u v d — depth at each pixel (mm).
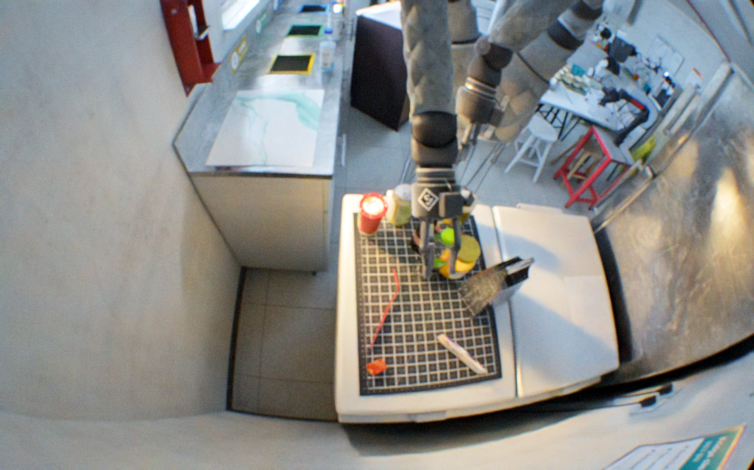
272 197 1021
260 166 904
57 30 218
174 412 737
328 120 1025
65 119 327
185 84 763
